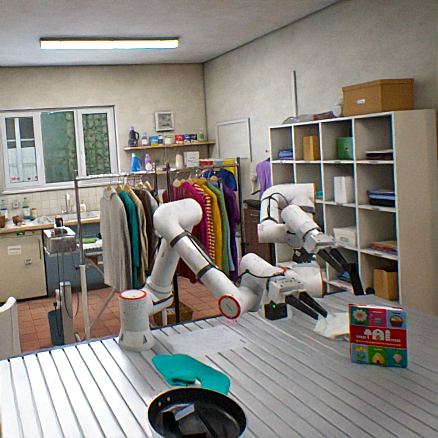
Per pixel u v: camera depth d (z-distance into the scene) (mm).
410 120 2940
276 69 4603
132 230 2472
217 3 3556
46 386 1501
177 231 1536
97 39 4356
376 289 3166
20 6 3290
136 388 1426
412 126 2946
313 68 4094
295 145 3866
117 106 5784
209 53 5489
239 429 1173
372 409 1228
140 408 1314
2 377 1562
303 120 3787
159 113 5878
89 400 1376
